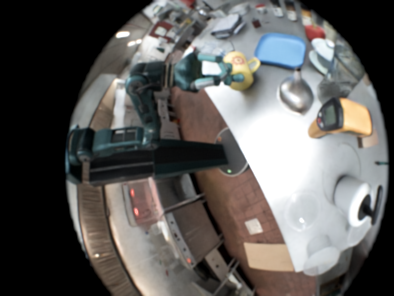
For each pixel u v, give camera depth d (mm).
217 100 333
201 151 813
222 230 1599
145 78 101
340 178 125
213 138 1531
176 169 569
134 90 95
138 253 769
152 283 586
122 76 1379
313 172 178
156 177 483
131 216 852
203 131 1658
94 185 128
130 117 1629
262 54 201
